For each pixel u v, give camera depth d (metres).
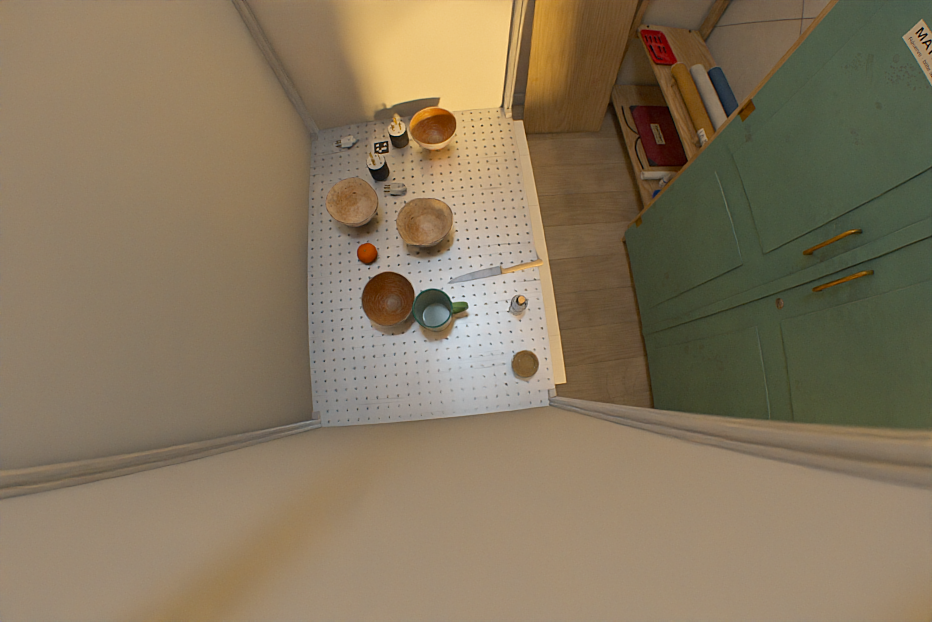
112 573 0.108
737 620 0.072
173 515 0.197
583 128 1.854
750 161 0.812
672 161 1.651
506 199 1.002
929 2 0.253
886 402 0.488
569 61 1.475
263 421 0.657
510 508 0.206
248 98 0.663
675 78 1.253
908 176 0.402
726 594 0.085
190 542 0.156
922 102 0.337
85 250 0.299
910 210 0.413
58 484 0.218
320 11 0.654
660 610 0.087
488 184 1.011
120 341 0.345
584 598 0.103
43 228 0.244
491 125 1.053
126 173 0.358
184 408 0.445
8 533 0.113
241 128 0.642
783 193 0.722
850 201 0.540
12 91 0.185
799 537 0.100
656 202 1.349
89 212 0.304
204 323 0.517
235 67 0.602
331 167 1.024
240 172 0.643
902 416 0.449
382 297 0.929
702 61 1.318
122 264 0.356
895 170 0.425
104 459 0.282
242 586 0.118
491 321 0.942
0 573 0.076
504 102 1.028
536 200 1.005
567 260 1.748
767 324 0.840
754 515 0.130
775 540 0.105
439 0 0.676
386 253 0.975
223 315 0.571
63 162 0.262
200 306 0.510
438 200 0.913
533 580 0.120
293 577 0.130
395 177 1.016
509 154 1.029
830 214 0.597
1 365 0.193
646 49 1.325
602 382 1.644
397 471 0.336
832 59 0.489
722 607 0.080
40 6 0.187
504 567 0.134
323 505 0.235
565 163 1.844
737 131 0.838
